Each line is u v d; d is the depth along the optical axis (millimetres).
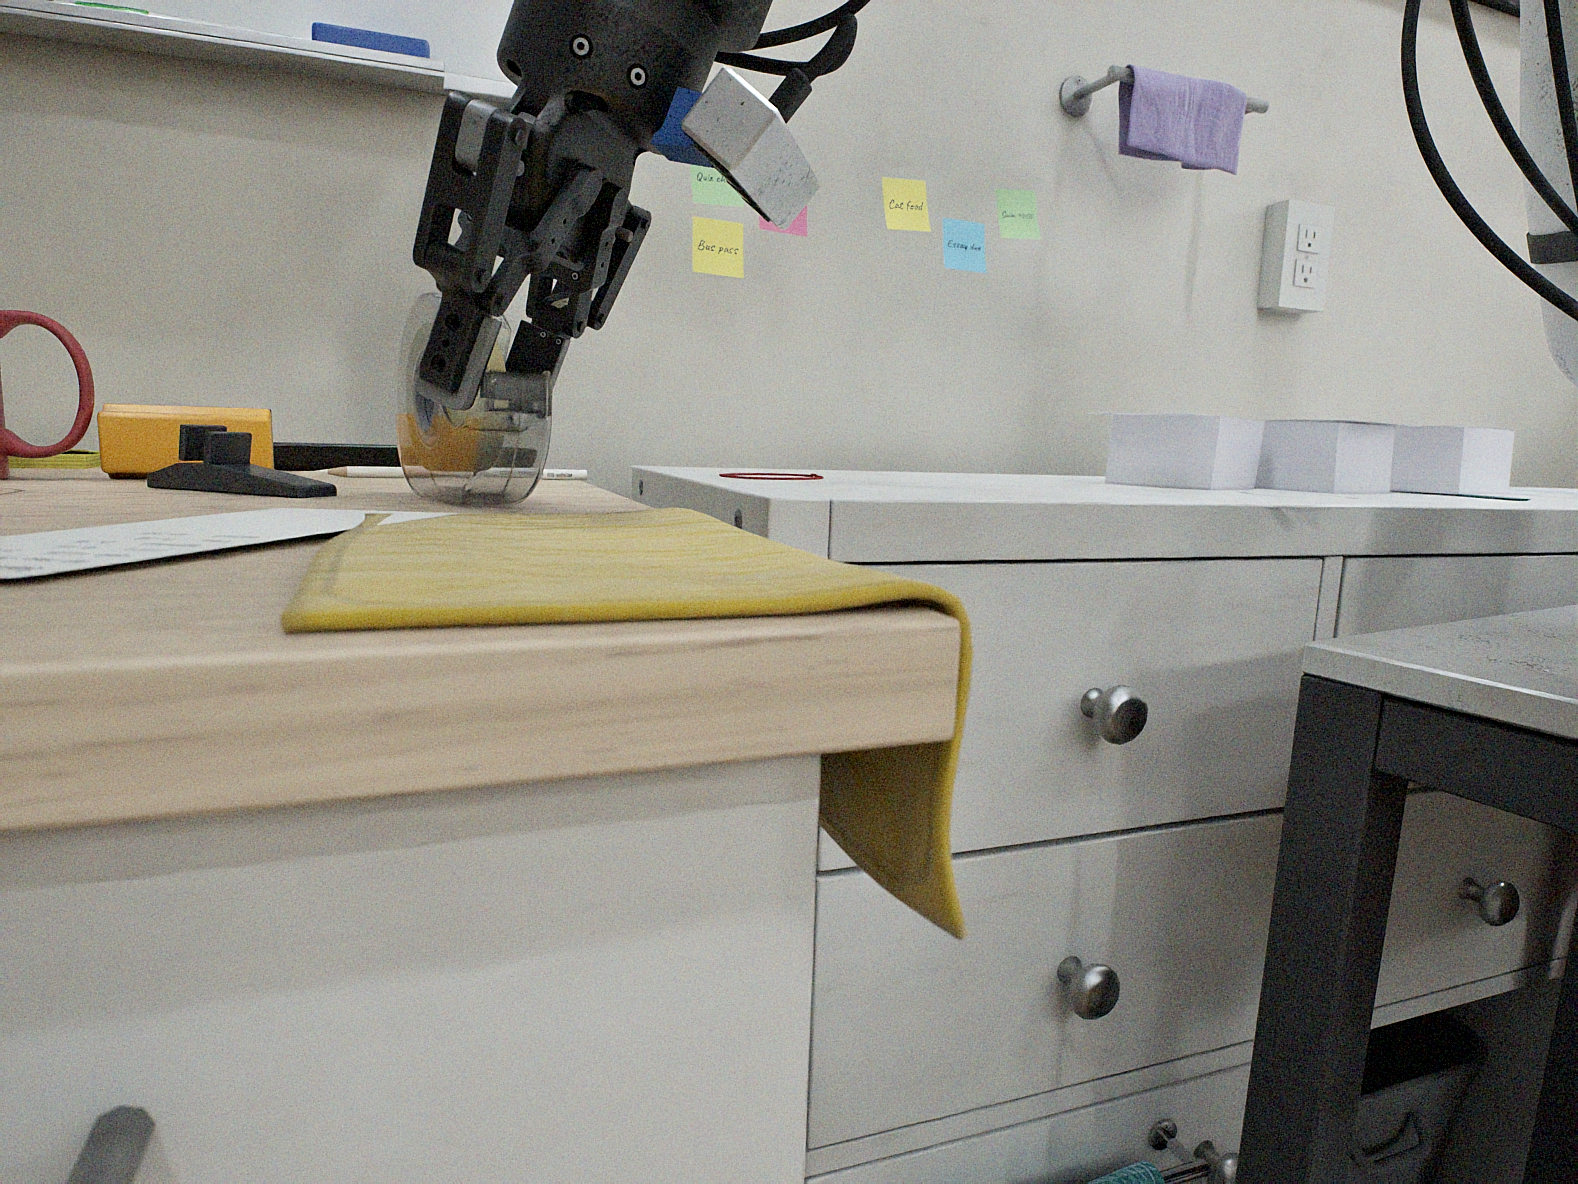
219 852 162
